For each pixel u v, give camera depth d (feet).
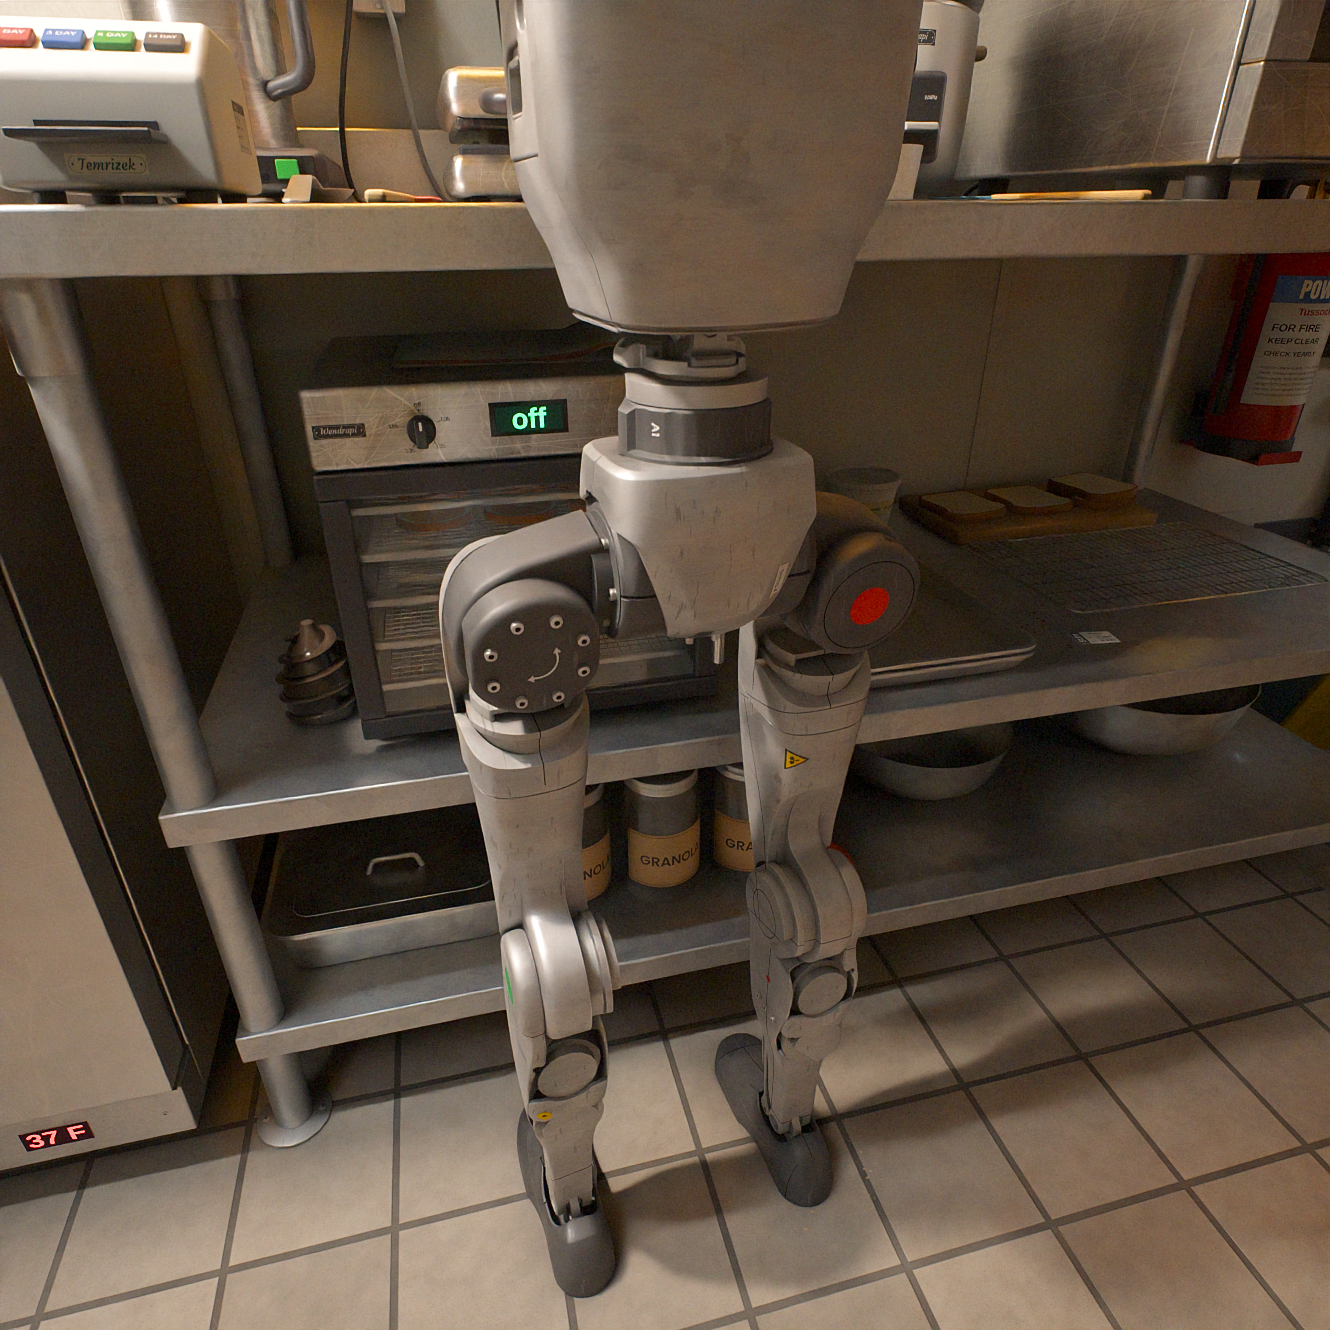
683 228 1.368
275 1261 2.728
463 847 3.354
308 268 1.831
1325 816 3.850
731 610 1.747
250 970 2.751
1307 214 2.345
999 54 3.429
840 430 4.792
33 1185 2.947
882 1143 3.060
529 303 4.105
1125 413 5.197
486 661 1.670
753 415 1.629
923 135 3.055
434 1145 3.064
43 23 1.757
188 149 1.762
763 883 2.424
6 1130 2.721
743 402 1.606
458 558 1.833
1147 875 3.647
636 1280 2.673
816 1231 2.798
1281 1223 2.811
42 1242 2.783
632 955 3.155
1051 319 4.801
